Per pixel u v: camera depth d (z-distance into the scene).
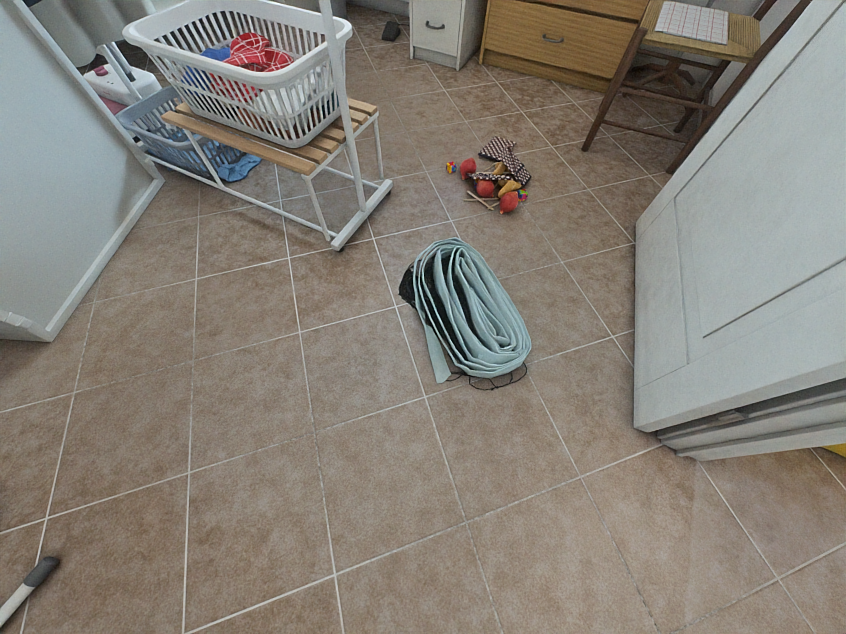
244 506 0.787
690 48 1.122
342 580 0.719
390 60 1.964
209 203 1.317
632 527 0.777
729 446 0.715
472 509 0.791
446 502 0.797
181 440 0.861
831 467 0.850
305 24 0.948
